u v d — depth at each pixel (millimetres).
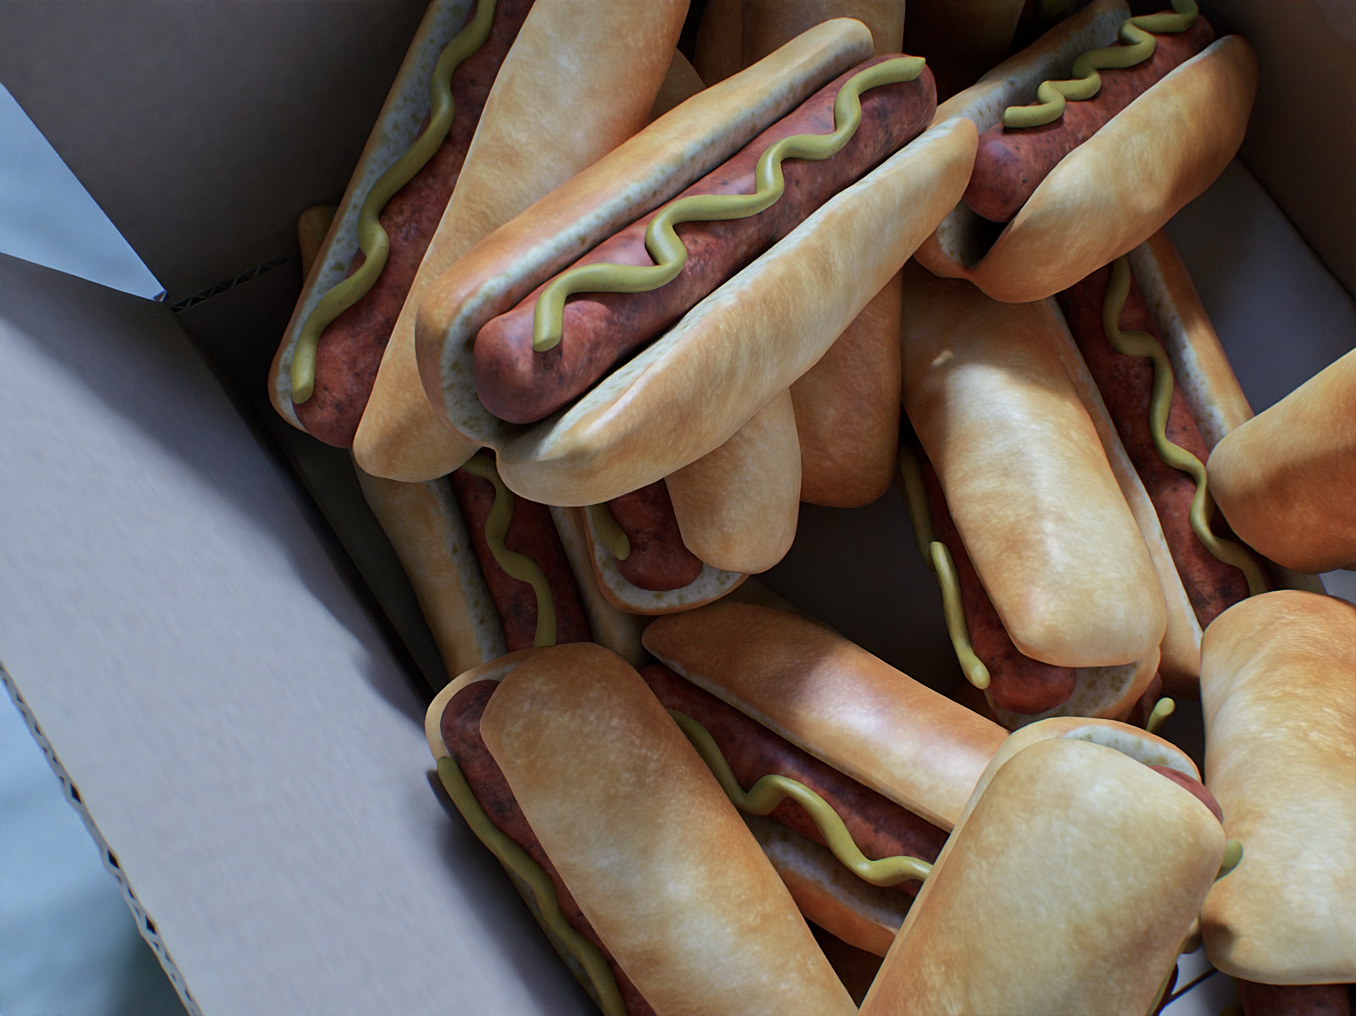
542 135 406
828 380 454
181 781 337
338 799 386
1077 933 337
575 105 407
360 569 550
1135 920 337
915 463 474
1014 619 418
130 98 425
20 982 528
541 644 449
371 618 478
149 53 418
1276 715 411
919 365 471
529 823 399
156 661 357
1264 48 529
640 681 413
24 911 532
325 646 429
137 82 423
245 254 485
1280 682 422
